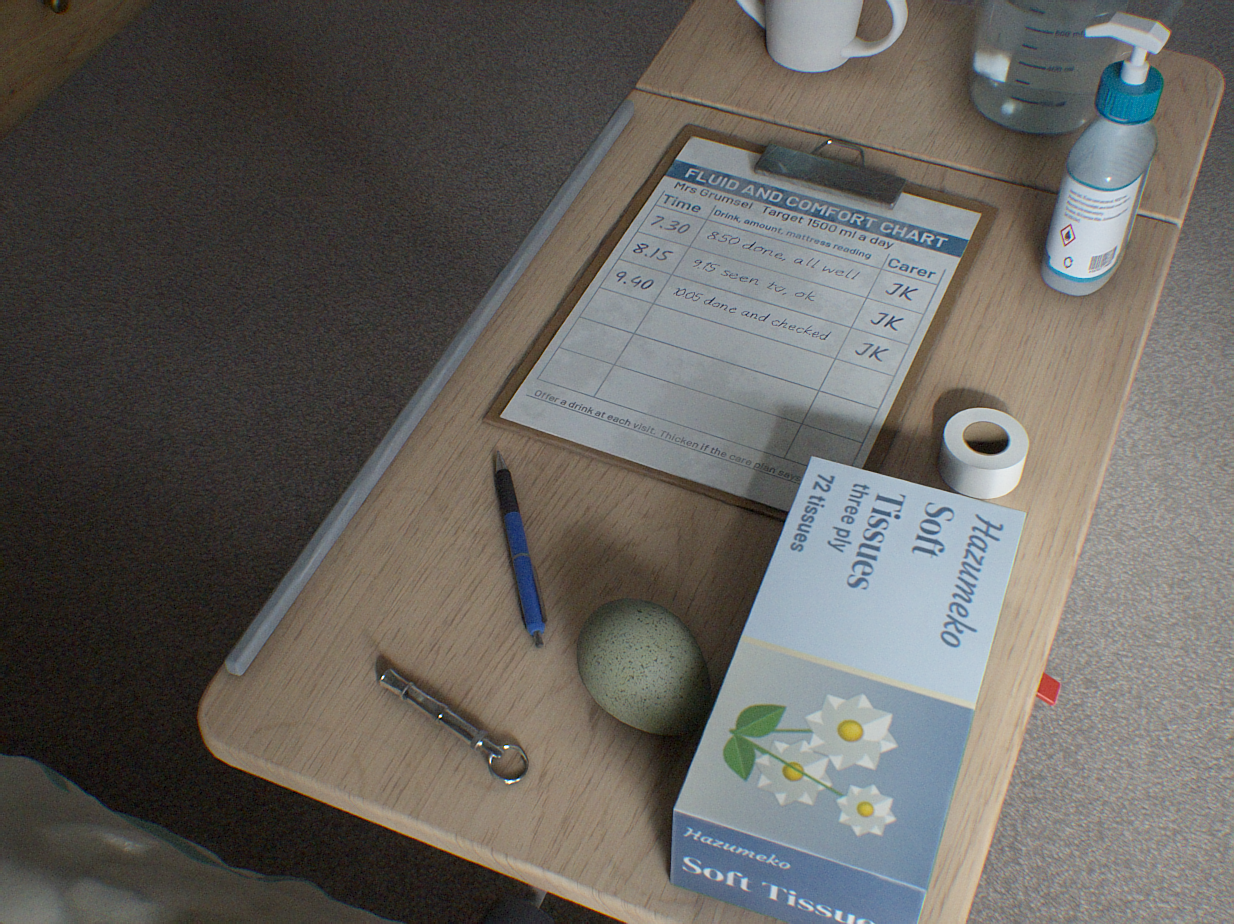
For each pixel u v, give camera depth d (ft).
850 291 3.442
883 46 3.886
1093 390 3.266
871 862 2.330
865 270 3.486
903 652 2.569
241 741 2.735
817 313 3.398
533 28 8.594
